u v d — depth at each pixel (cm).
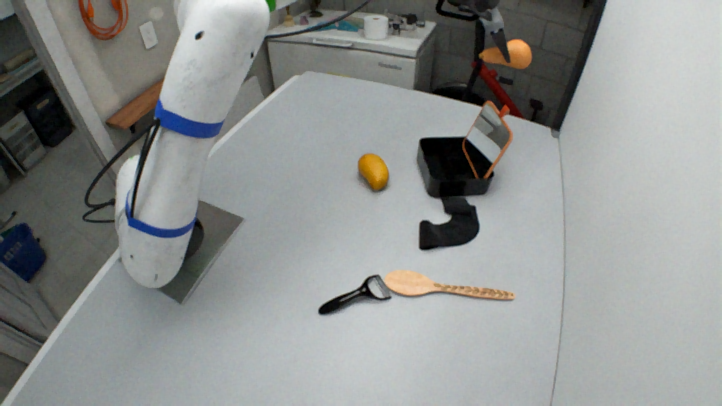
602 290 47.8
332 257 73.4
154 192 39.7
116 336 57.2
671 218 32.9
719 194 24.0
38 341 94.6
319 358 57.9
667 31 37.6
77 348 53.7
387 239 76.7
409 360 57.5
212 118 38.0
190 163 40.3
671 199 33.7
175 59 32.7
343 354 58.5
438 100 119.0
